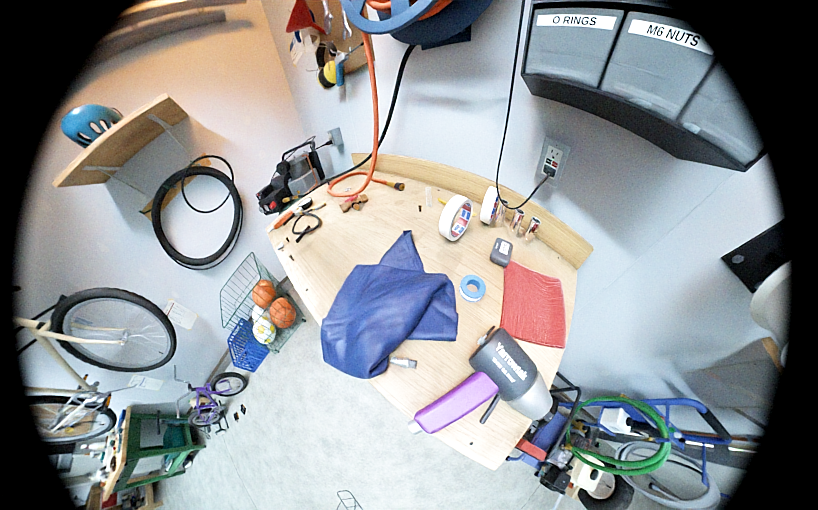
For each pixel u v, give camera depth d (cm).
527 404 14.5
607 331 27.4
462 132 31.6
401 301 27.1
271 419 84.2
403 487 58.2
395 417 89.9
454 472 61.6
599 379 35.1
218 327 90.1
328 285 34.2
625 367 21.3
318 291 33.7
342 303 31.3
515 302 27.3
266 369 108.7
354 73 25.5
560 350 21.4
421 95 26.8
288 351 117.7
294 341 122.1
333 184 60.9
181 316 52.9
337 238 41.5
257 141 52.3
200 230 51.5
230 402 85.8
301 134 72.5
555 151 15.9
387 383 23.9
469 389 18.4
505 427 17.1
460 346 25.7
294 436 78.7
